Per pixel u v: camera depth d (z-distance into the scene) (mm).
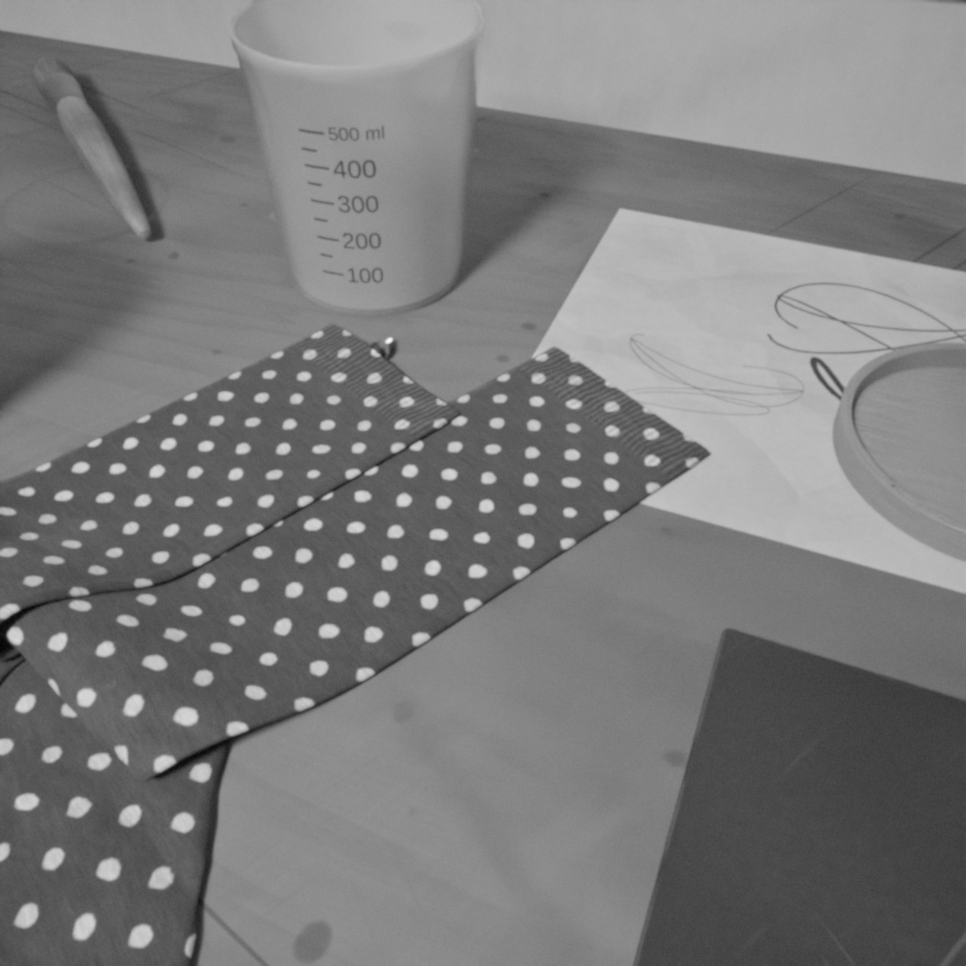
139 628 268
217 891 228
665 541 306
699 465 329
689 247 431
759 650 270
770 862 227
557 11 506
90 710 250
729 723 254
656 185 475
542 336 386
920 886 222
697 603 288
